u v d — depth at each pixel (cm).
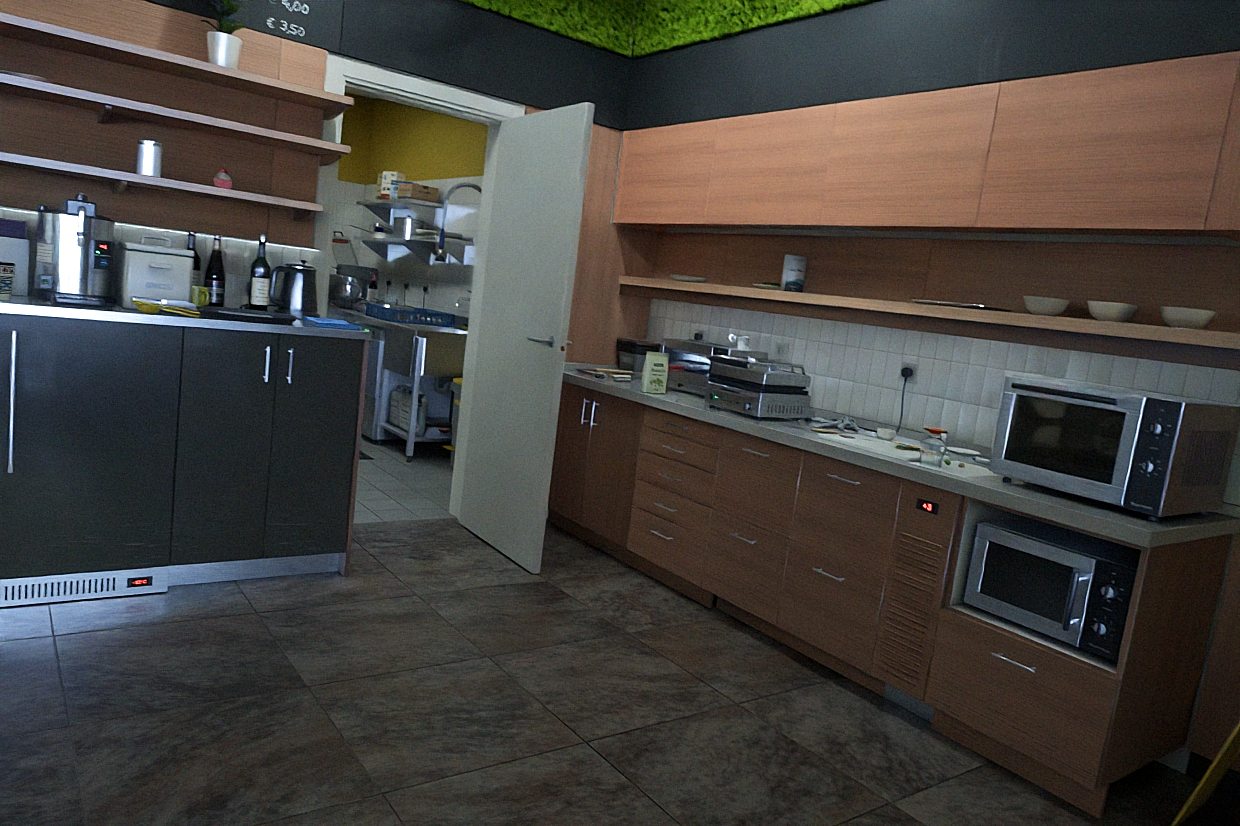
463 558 390.6
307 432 330.1
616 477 409.8
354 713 244.3
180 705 236.9
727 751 249.5
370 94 396.3
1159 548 229.2
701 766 239.5
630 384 427.6
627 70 452.8
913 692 278.4
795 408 357.0
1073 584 240.8
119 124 326.0
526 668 286.8
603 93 446.8
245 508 321.6
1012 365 318.6
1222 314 265.0
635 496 397.7
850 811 226.7
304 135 365.3
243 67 347.1
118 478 295.0
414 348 572.1
